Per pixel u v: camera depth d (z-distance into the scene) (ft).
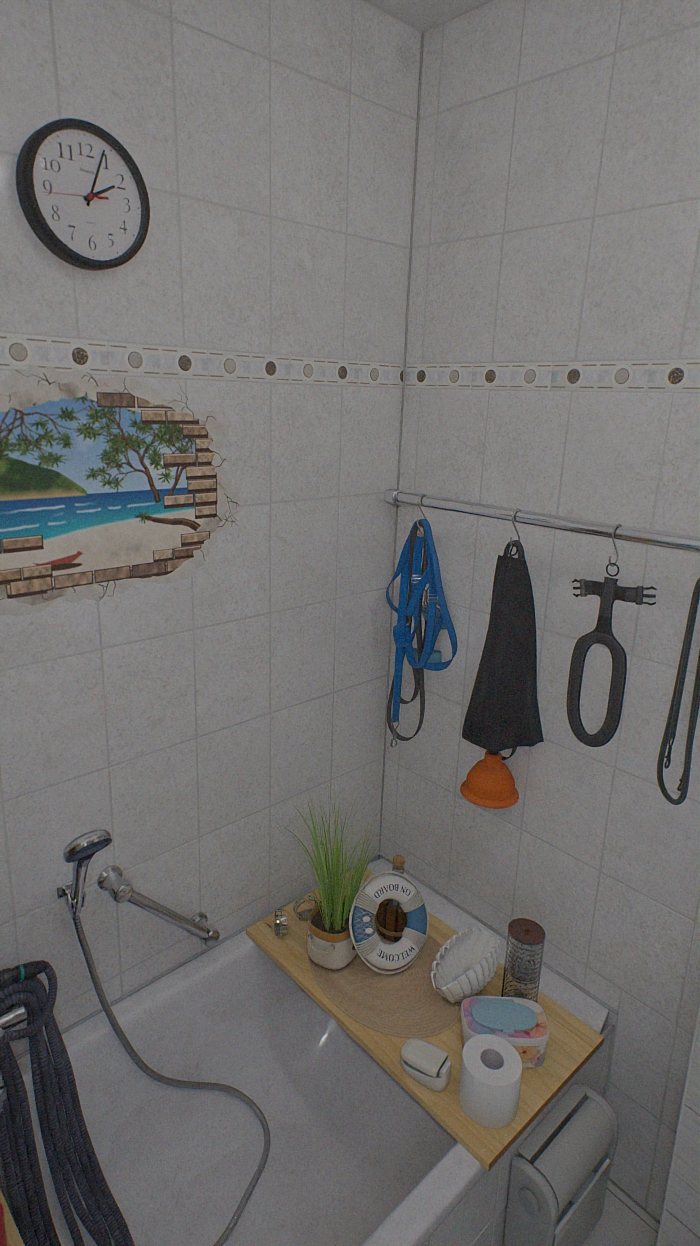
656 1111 5.290
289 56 4.558
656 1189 5.409
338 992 5.372
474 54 4.934
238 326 4.735
